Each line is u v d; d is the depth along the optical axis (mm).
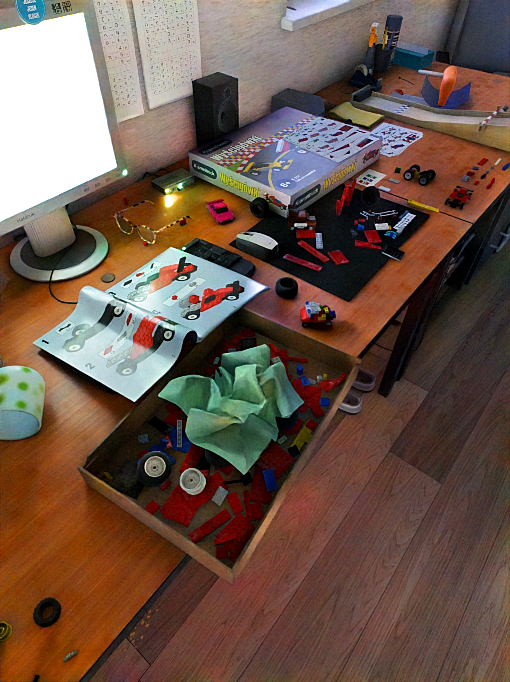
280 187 1191
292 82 1753
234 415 696
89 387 832
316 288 1031
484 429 1655
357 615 1250
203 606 1256
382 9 2013
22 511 678
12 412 785
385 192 1324
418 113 1692
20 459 734
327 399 816
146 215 1219
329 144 1361
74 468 724
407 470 1540
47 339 884
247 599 1269
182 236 1158
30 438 759
